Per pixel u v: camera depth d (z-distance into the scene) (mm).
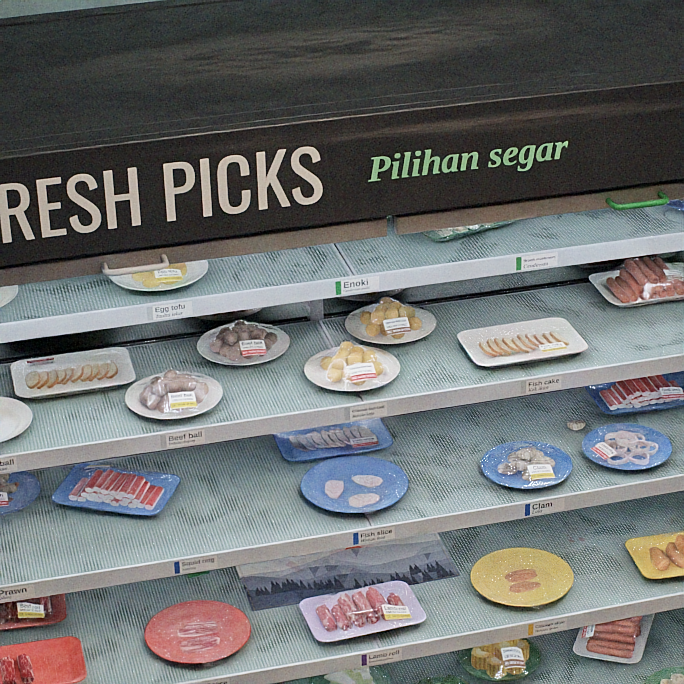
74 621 3760
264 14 3452
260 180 2937
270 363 3639
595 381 3581
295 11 3464
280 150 2923
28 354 3680
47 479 3757
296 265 3458
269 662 3620
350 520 3589
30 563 3477
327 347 3694
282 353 3630
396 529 3566
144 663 3625
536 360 3601
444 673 4087
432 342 3701
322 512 3618
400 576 3879
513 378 3554
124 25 3418
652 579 3840
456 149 3003
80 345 3701
